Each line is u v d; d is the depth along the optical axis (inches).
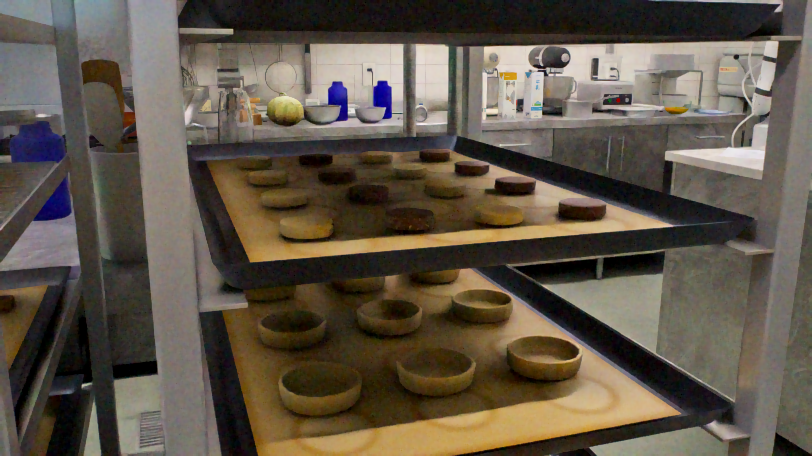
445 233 22.48
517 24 17.95
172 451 16.86
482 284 37.20
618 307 133.78
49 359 26.65
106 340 38.80
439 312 33.16
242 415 23.91
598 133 140.30
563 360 27.44
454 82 45.85
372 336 30.28
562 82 146.17
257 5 15.75
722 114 149.66
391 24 16.99
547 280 149.60
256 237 21.83
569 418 23.53
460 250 18.61
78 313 42.67
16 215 22.71
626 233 20.09
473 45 38.24
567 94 147.81
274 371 26.93
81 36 132.00
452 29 17.60
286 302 34.44
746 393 23.01
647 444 86.84
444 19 17.28
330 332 30.70
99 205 42.80
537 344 28.37
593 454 32.00
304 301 34.58
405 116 55.14
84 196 36.78
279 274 17.35
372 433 22.56
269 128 119.62
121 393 99.44
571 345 27.62
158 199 15.46
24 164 35.52
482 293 33.96
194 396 16.72
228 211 25.47
